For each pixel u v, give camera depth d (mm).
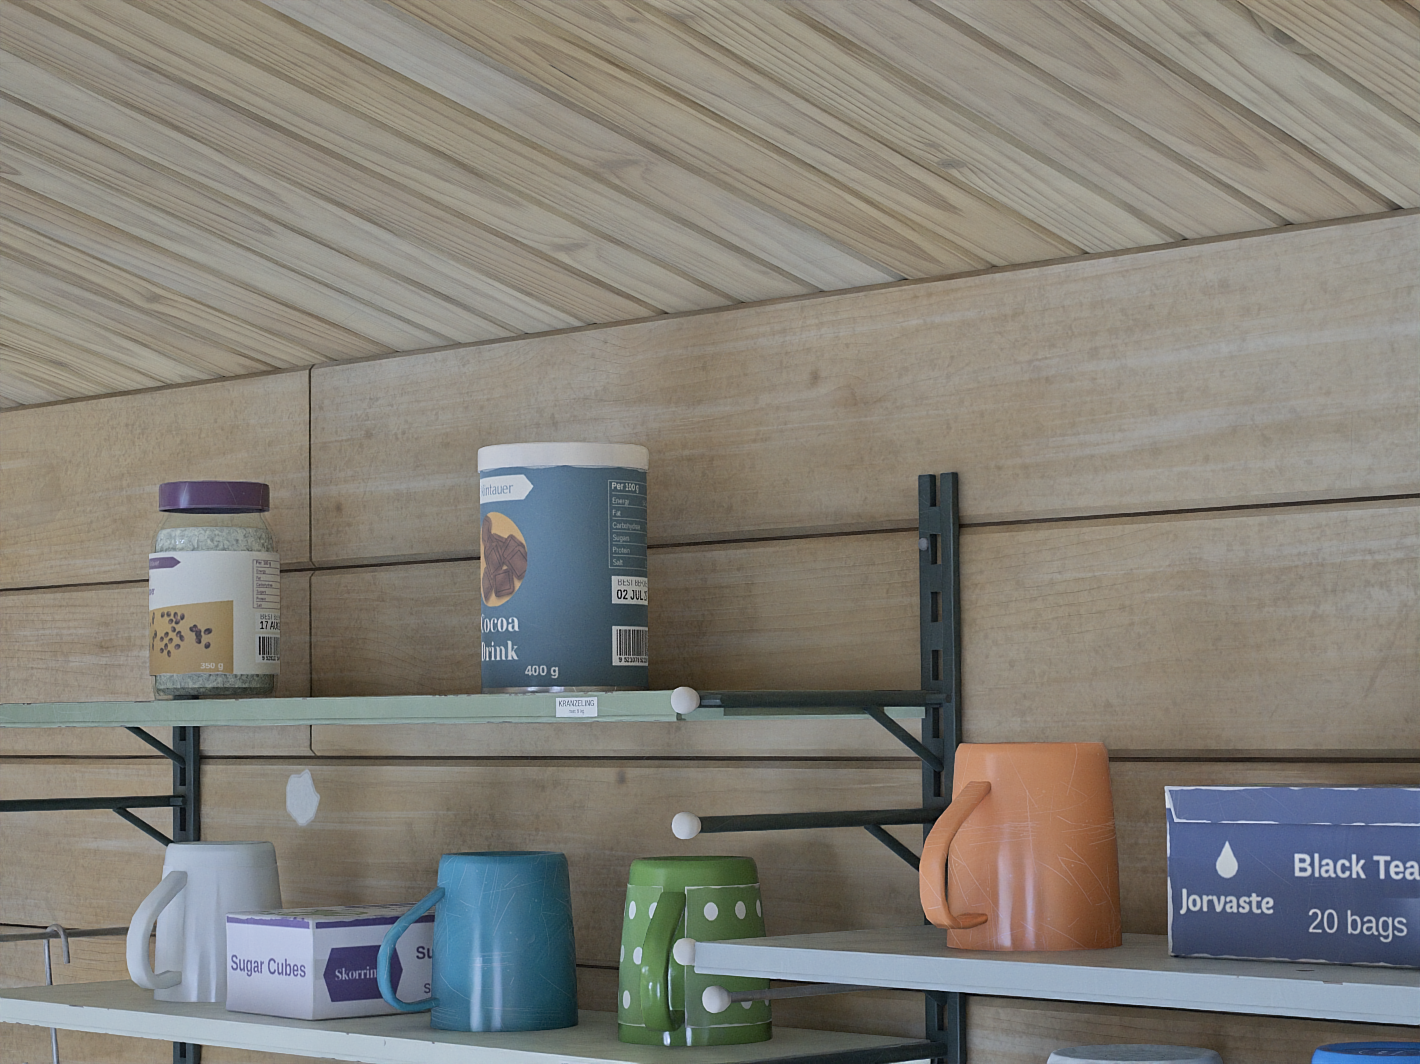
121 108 1651
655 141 1552
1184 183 1478
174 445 2143
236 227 1803
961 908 1452
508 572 1703
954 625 1633
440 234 1748
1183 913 1383
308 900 2024
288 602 2047
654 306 1806
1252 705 1505
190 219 1805
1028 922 1433
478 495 1915
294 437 2047
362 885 1985
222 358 2068
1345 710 1467
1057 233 1569
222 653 1931
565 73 1490
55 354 2138
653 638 1801
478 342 1923
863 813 1595
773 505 1736
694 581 1778
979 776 1450
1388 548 1453
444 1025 1711
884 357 1680
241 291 1919
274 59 1544
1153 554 1549
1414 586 1442
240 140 1663
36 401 2268
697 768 1773
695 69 1457
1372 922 1322
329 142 1640
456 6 1439
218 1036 1783
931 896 1424
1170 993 1310
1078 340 1586
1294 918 1347
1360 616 1463
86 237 1874
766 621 1737
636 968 1630
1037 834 1436
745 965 1487
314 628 2026
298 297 1910
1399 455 1450
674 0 1387
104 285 1962
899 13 1356
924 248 1625
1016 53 1381
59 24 1555
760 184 1582
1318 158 1426
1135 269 1562
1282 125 1392
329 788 2011
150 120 1661
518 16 1436
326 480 2022
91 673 2207
